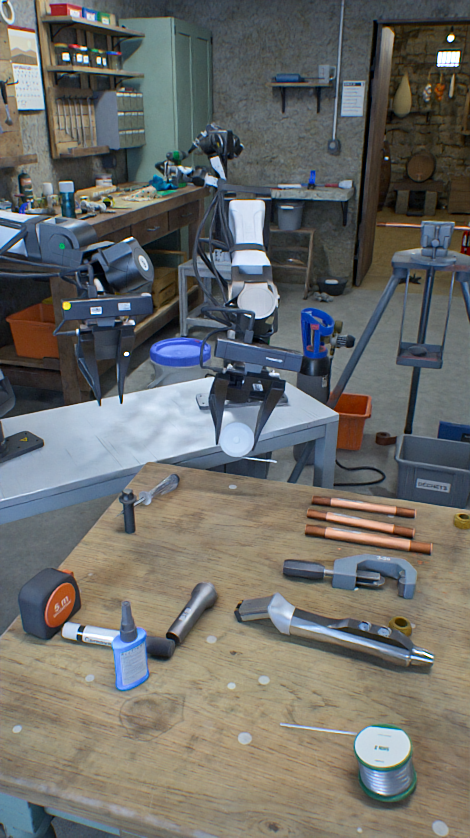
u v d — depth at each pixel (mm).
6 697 704
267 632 792
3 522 1112
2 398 1157
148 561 914
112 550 936
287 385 1543
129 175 4705
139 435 1308
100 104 4071
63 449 1254
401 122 9287
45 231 969
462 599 846
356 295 5252
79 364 1026
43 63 3558
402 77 9042
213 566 905
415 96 9107
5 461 1210
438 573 893
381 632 740
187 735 662
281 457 2834
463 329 4463
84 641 771
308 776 622
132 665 702
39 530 2343
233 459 1308
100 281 998
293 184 5130
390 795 592
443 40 8736
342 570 857
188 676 730
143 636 699
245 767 630
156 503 1047
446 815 588
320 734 664
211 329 4445
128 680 707
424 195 9587
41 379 3153
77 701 699
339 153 5052
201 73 4805
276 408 1426
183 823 581
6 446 1224
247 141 5209
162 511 1026
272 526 991
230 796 604
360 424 2823
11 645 771
